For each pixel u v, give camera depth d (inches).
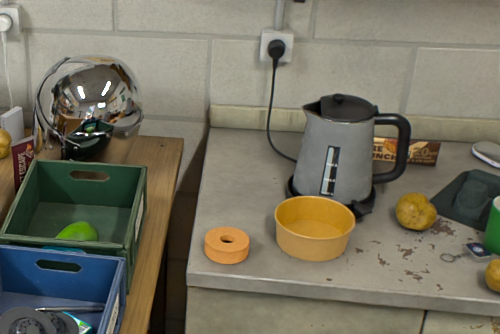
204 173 74.74
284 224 67.12
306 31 75.79
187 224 90.29
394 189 71.04
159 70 81.15
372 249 64.26
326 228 66.34
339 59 76.57
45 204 73.83
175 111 83.20
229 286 63.06
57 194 73.41
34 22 81.25
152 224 71.26
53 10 80.13
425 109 77.35
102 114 71.21
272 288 62.27
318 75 77.85
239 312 65.47
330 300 62.90
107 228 70.29
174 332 99.26
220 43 78.24
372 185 70.11
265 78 79.16
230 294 64.70
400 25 73.63
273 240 65.87
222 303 65.36
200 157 85.44
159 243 68.94
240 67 79.11
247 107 79.87
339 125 64.32
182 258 92.97
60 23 80.71
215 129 81.41
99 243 61.40
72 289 62.20
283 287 62.00
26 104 86.52
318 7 74.36
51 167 71.97
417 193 65.83
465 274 61.22
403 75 76.08
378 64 76.03
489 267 58.61
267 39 75.58
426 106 77.17
